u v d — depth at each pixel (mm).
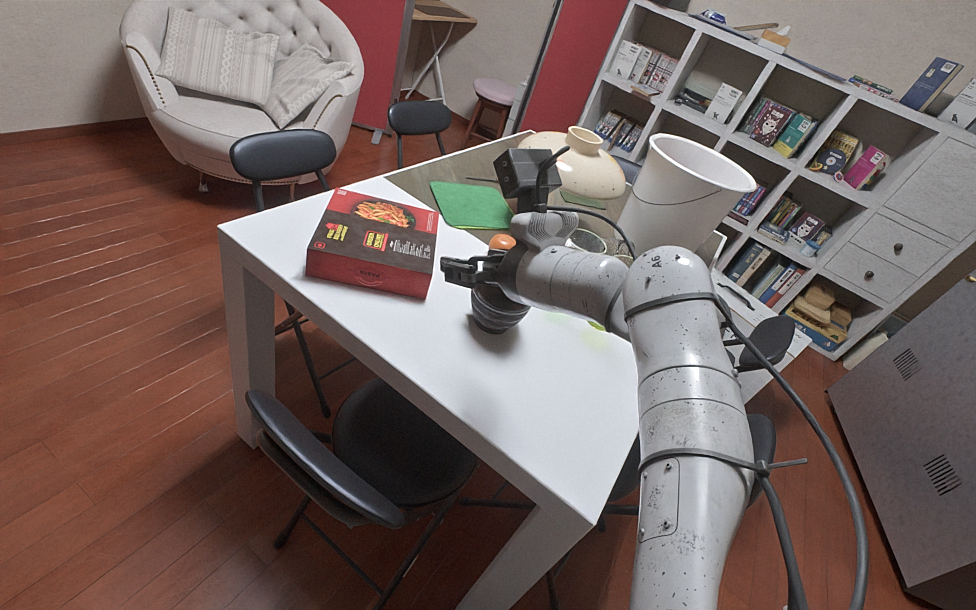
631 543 1357
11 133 1816
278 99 1786
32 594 901
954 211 1996
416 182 1151
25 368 1214
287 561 1068
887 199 2098
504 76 3160
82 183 1793
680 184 1051
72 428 1141
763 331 1250
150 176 1946
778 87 2375
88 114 1995
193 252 1698
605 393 796
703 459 264
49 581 922
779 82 2365
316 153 1240
